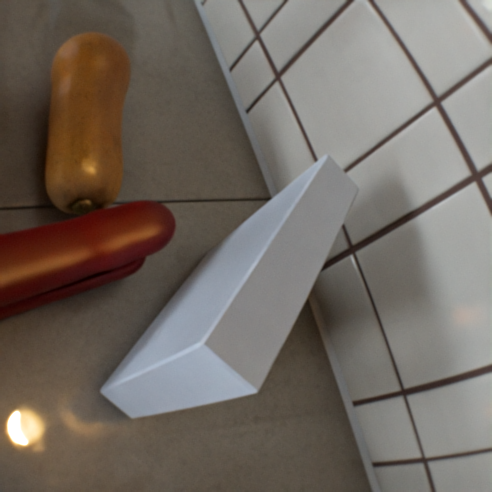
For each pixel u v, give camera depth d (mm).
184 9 417
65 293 214
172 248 286
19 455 178
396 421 281
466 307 236
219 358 126
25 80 268
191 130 343
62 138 225
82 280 230
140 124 314
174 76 360
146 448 219
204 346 125
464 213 233
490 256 222
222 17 405
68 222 203
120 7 360
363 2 270
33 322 212
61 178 219
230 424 255
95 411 212
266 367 134
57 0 318
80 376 216
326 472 278
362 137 289
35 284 185
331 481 277
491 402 222
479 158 221
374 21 266
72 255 195
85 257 198
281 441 270
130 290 255
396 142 267
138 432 221
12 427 182
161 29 379
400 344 277
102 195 232
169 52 371
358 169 295
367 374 301
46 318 218
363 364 304
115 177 236
